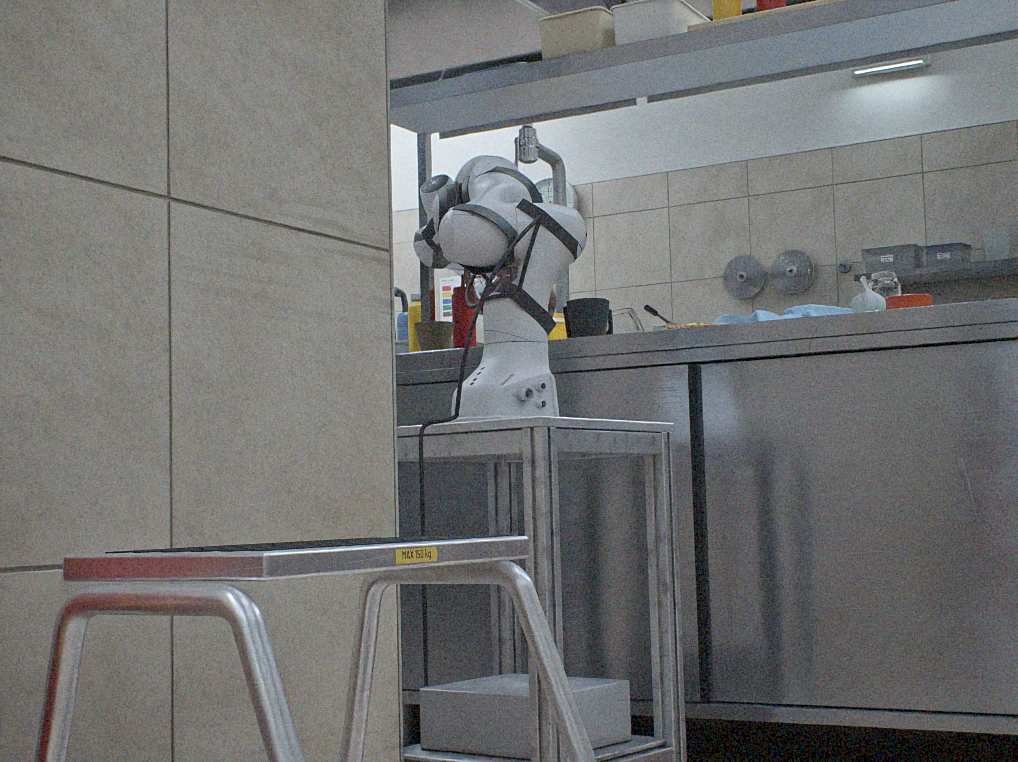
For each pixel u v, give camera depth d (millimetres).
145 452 1486
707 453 2821
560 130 7590
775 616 2736
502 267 2574
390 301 1884
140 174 1506
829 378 2712
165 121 1543
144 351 1494
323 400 1745
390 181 1898
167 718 1489
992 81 6534
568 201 7504
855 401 2686
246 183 1649
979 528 2566
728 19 2856
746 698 2754
